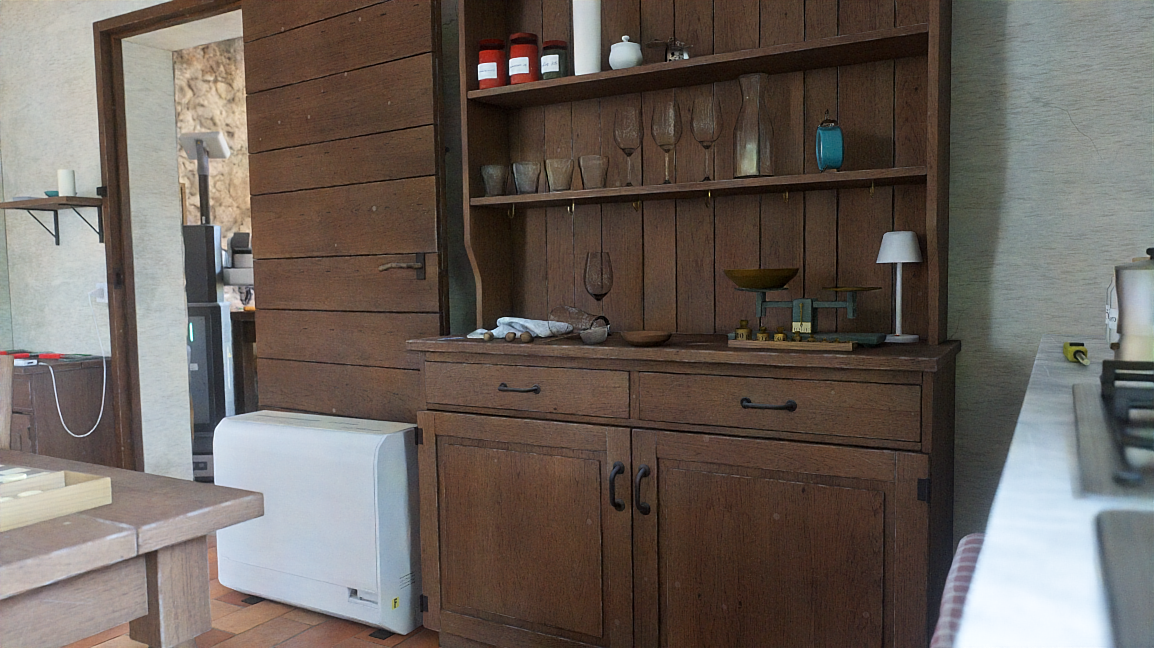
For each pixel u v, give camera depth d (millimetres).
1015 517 515
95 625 1055
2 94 3984
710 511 1882
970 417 1998
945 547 1896
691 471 1898
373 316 2629
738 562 1857
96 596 1055
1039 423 819
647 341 1927
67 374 3437
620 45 2158
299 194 2804
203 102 4980
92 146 3657
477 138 2433
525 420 2109
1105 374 929
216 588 2870
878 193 2051
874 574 1713
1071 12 1841
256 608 2689
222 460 2673
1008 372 1952
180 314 3763
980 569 428
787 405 1771
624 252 2403
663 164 2325
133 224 3564
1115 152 1818
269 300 2941
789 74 2137
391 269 2567
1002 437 1967
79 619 1037
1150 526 486
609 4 2372
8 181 4012
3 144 4011
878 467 1692
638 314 2395
